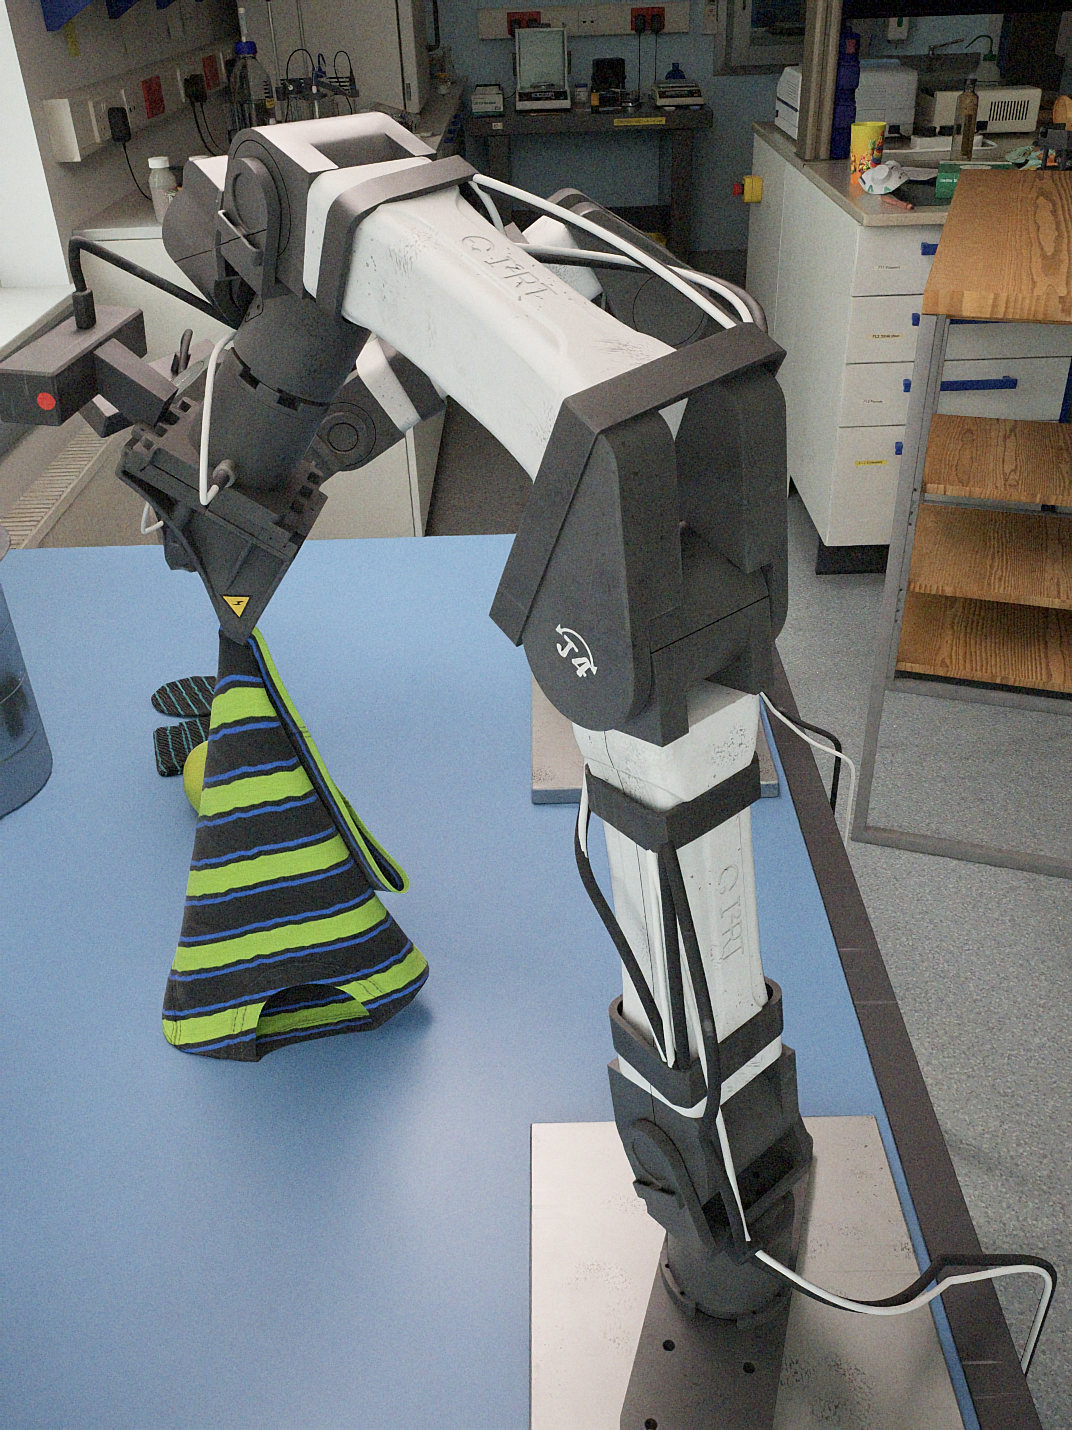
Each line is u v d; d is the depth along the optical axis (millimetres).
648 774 479
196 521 657
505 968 874
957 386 2780
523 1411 611
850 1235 669
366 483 3041
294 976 794
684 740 476
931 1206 705
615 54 5450
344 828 777
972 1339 638
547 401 446
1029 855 2148
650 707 460
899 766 2432
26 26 2510
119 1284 676
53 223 2631
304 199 507
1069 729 2524
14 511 2245
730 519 464
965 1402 608
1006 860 2151
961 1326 644
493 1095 778
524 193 503
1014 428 2677
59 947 907
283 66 4017
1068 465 2487
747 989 548
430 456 3403
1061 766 2415
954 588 2526
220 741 733
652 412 419
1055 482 2414
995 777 2391
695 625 460
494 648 1268
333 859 768
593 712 468
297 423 611
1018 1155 1659
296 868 763
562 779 1038
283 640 1296
